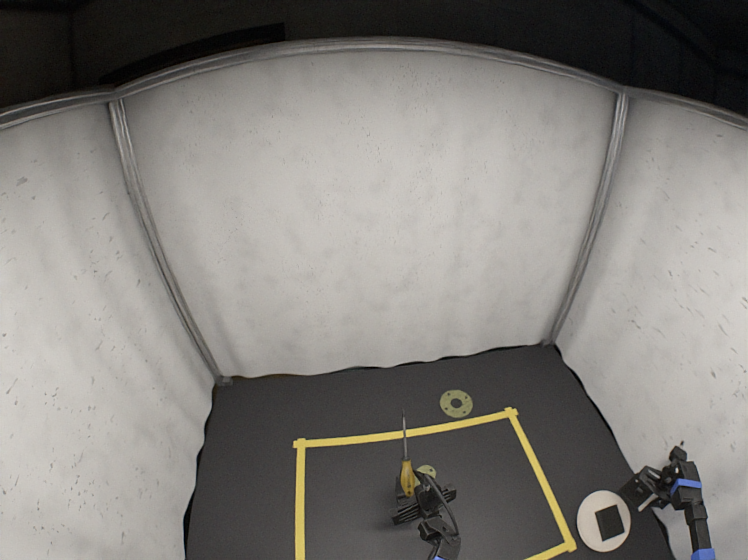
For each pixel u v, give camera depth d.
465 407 0.972
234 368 1.074
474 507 0.689
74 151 0.384
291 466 0.808
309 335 0.992
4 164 0.210
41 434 0.271
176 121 0.556
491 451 0.829
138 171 0.586
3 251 0.231
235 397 1.011
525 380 1.046
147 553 0.403
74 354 0.393
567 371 1.060
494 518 0.654
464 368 1.116
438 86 0.600
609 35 1.027
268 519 0.665
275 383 1.072
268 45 0.470
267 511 0.684
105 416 0.446
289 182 0.697
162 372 0.719
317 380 1.087
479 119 0.660
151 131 0.555
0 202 0.215
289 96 0.578
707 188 0.425
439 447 0.857
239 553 0.571
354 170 0.709
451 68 0.574
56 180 0.346
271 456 0.831
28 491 0.189
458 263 0.913
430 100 0.621
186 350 0.888
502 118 0.654
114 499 0.395
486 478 0.758
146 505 0.495
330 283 0.895
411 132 0.668
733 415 0.356
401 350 1.104
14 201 0.249
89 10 0.610
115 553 0.316
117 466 0.447
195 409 0.867
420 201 0.778
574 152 0.724
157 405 0.659
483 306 1.024
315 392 1.042
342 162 0.696
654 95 0.477
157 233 0.691
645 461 0.627
